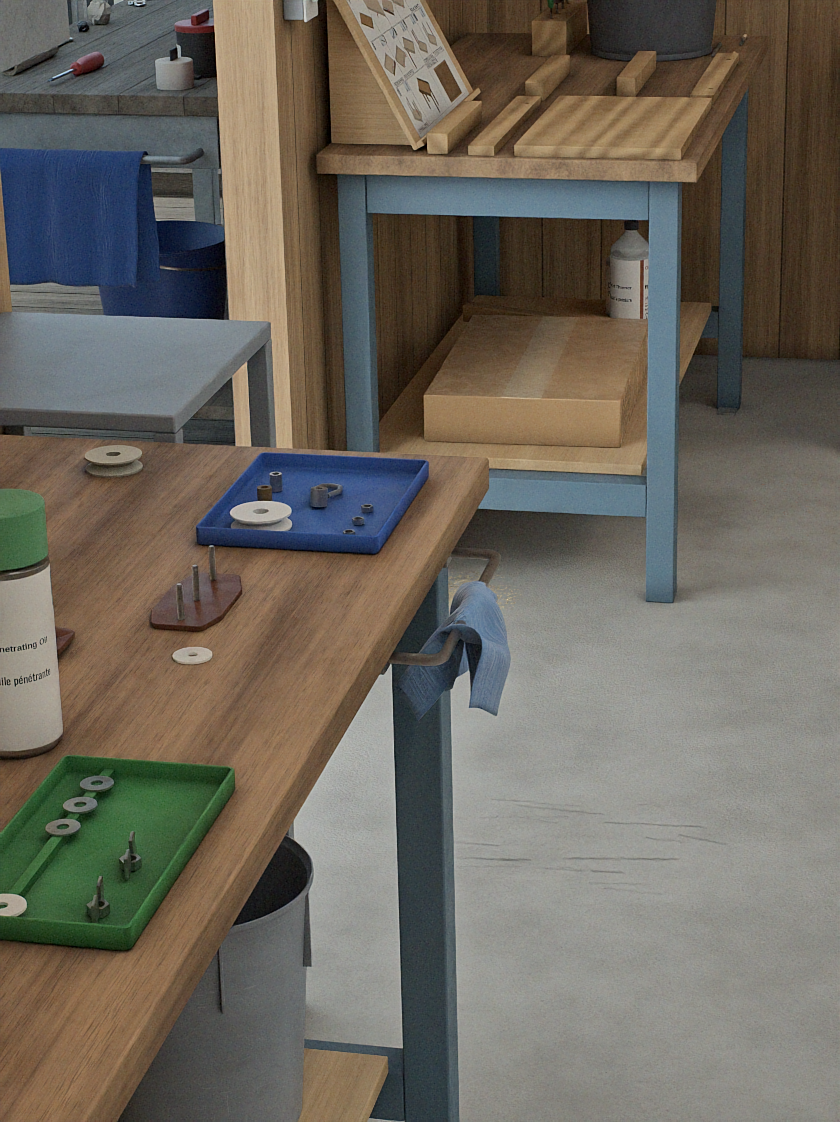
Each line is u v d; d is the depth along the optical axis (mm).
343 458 2471
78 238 4465
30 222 4480
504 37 5433
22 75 4654
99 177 4424
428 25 4683
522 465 4536
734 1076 3068
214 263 4787
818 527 4864
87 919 1638
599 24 5134
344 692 1980
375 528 2320
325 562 2249
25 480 2481
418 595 2223
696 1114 2993
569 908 3470
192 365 2773
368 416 4512
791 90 5731
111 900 1662
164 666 2035
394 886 3541
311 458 2479
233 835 1752
